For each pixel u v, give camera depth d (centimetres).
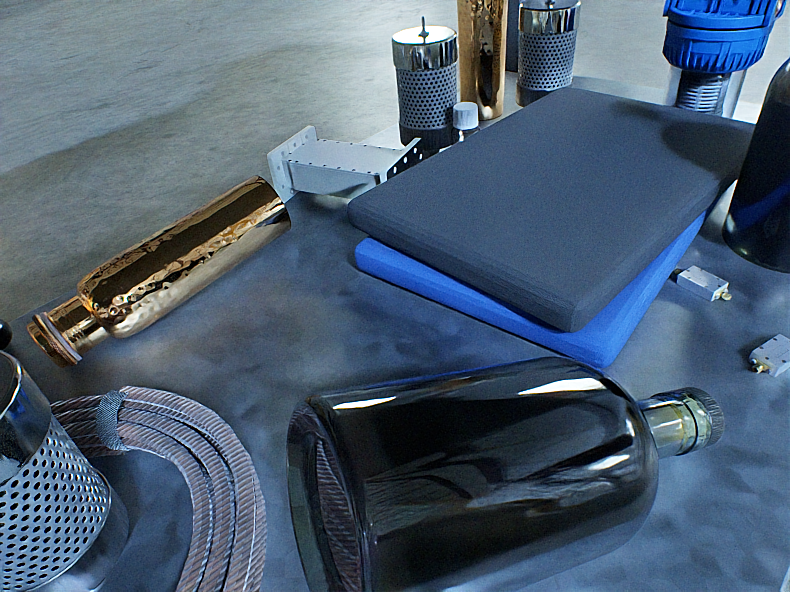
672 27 70.5
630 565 33.4
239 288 59.3
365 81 185.3
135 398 42.1
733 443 39.2
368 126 154.3
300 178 70.5
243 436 43.8
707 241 58.1
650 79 162.7
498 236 49.8
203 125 167.3
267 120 165.4
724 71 69.4
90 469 32.4
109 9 344.5
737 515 35.1
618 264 45.3
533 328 47.0
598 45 192.8
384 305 54.8
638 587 32.4
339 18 262.6
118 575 35.9
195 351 52.1
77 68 236.4
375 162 67.2
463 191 56.9
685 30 68.6
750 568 32.6
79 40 280.9
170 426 40.7
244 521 33.1
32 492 27.3
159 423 41.1
